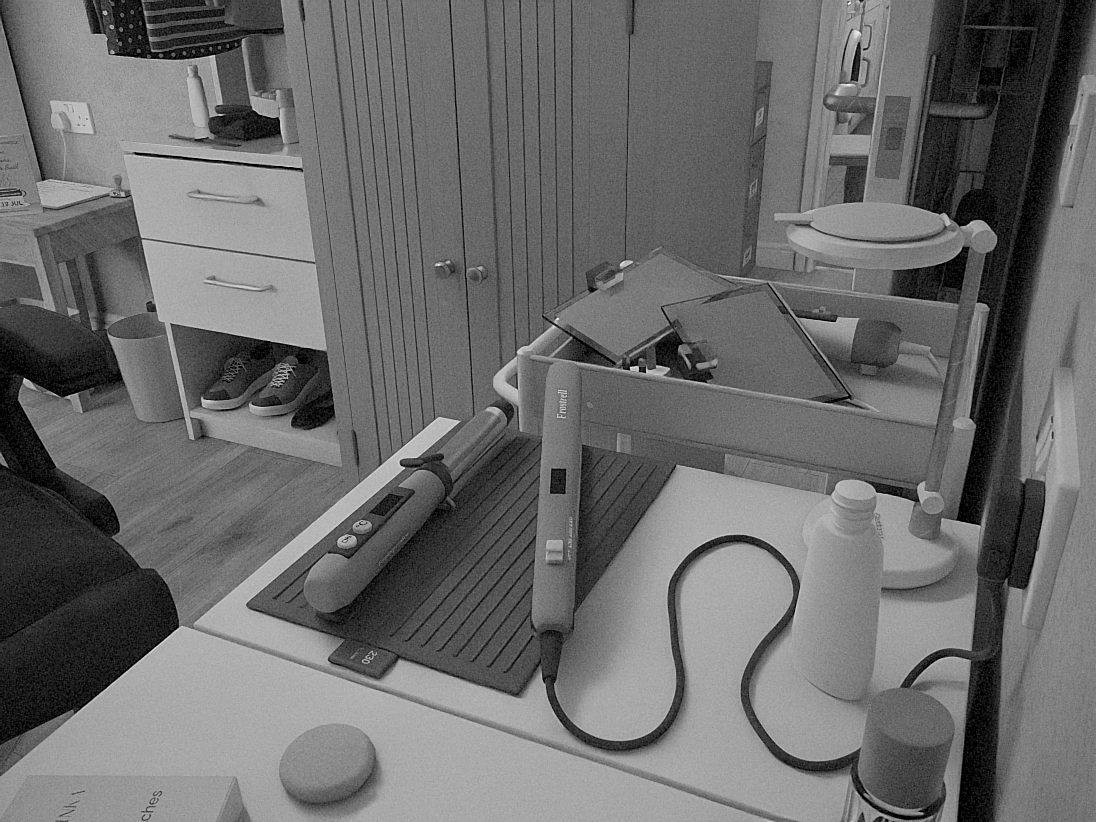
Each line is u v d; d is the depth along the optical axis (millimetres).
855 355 945
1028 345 910
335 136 1671
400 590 670
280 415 2411
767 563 698
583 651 617
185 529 2114
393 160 1634
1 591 980
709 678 593
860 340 937
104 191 2669
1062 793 349
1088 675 343
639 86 1361
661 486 790
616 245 1482
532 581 675
